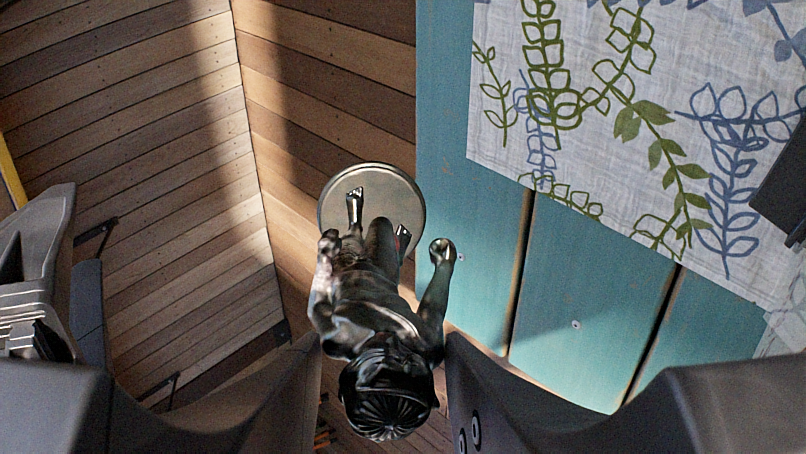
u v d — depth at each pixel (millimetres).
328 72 1699
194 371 2550
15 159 1560
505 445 85
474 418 108
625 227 308
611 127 286
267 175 2304
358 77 1609
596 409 393
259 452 83
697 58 235
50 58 1516
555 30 283
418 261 469
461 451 123
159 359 2357
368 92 1608
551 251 359
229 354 2682
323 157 1935
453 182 396
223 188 2252
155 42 1766
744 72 221
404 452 2624
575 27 274
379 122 1635
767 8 200
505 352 446
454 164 387
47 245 194
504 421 86
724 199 256
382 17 1429
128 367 2243
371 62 1541
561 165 321
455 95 357
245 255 2498
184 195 2124
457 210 406
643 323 328
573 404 89
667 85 252
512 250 384
